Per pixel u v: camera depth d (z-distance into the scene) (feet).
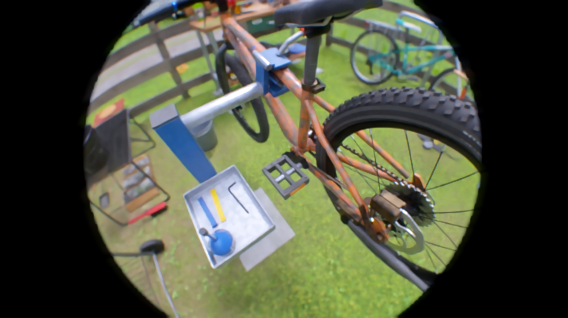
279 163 1.449
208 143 4.659
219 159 4.667
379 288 2.617
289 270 2.952
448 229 3.010
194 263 3.095
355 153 1.375
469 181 3.594
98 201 4.036
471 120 0.483
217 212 1.615
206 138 4.487
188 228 3.539
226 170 1.815
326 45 9.051
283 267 2.982
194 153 1.456
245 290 2.785
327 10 0.596
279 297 2.691
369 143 1.241
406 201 1.070
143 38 4.562
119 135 3.415
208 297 2.721
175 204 3.911
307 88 1.202
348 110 0.961
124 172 4.319
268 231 1.425
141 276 2.901
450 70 3.905
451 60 4.696
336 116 1.071
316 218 3.504
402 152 4.347
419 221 1.067
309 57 1.034
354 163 1.495
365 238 1.075
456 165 3.934
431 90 0.625
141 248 2.851
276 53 1.370
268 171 1.422
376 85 6.367
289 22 0.954
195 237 3.414
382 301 2.476
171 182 4.308
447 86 5.306
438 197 3.492
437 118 0.578
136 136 5.610
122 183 4.387
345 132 1.128
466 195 3.397
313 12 0.636
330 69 7.343
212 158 4.708
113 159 2.985
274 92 1.524
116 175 4.583
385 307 2.402
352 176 4.040
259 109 2.345
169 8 1.407
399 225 0.951
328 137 1.260
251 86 1.486
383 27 6.127
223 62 2.135
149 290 2.734
